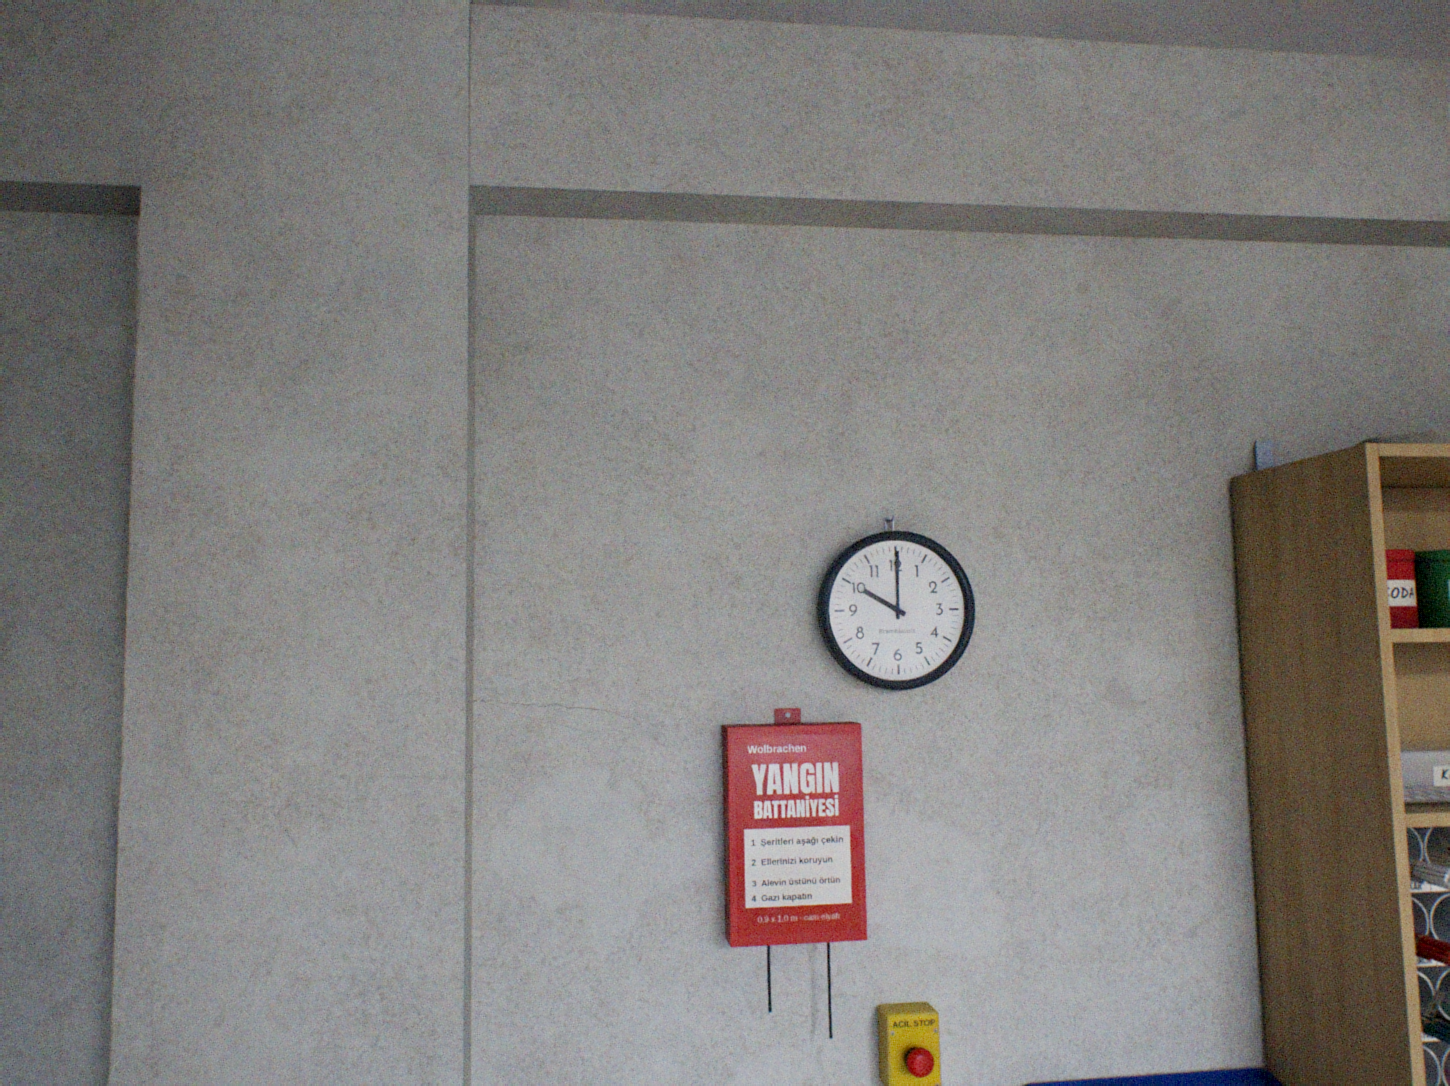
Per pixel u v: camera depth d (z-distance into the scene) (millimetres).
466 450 1600
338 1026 1503
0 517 1639
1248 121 1848
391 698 1553
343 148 1619
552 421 1761
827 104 1752
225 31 1612
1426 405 1970
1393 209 1868
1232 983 1820
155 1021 1474
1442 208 1881
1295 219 1857
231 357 1569
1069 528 1859
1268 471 1793
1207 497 1897
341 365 1588
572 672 1727
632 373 1786
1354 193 1861
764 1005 1717
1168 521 1884
